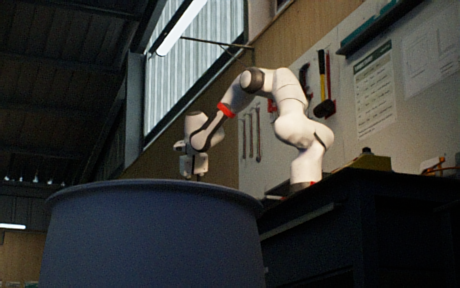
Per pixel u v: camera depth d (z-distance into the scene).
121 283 1.410
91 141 9.683
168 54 7.375
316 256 2.246
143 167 6.848
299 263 2.342
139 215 1.455
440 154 2.822
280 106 2.866
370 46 3.360
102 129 9.038
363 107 3.358
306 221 2.327
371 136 3.276
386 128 3.174
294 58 4.155
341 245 2.120
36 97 8.960
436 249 2.175
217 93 5.238
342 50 3.501
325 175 3.489
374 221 2.053
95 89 8.911
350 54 3.513
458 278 1.873
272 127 4.240
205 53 6.343
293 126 2.726
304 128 2.749
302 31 4.097
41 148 9.865
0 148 9.729
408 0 3.059
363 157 2.128
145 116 7.648
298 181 2.726
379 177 2.100
